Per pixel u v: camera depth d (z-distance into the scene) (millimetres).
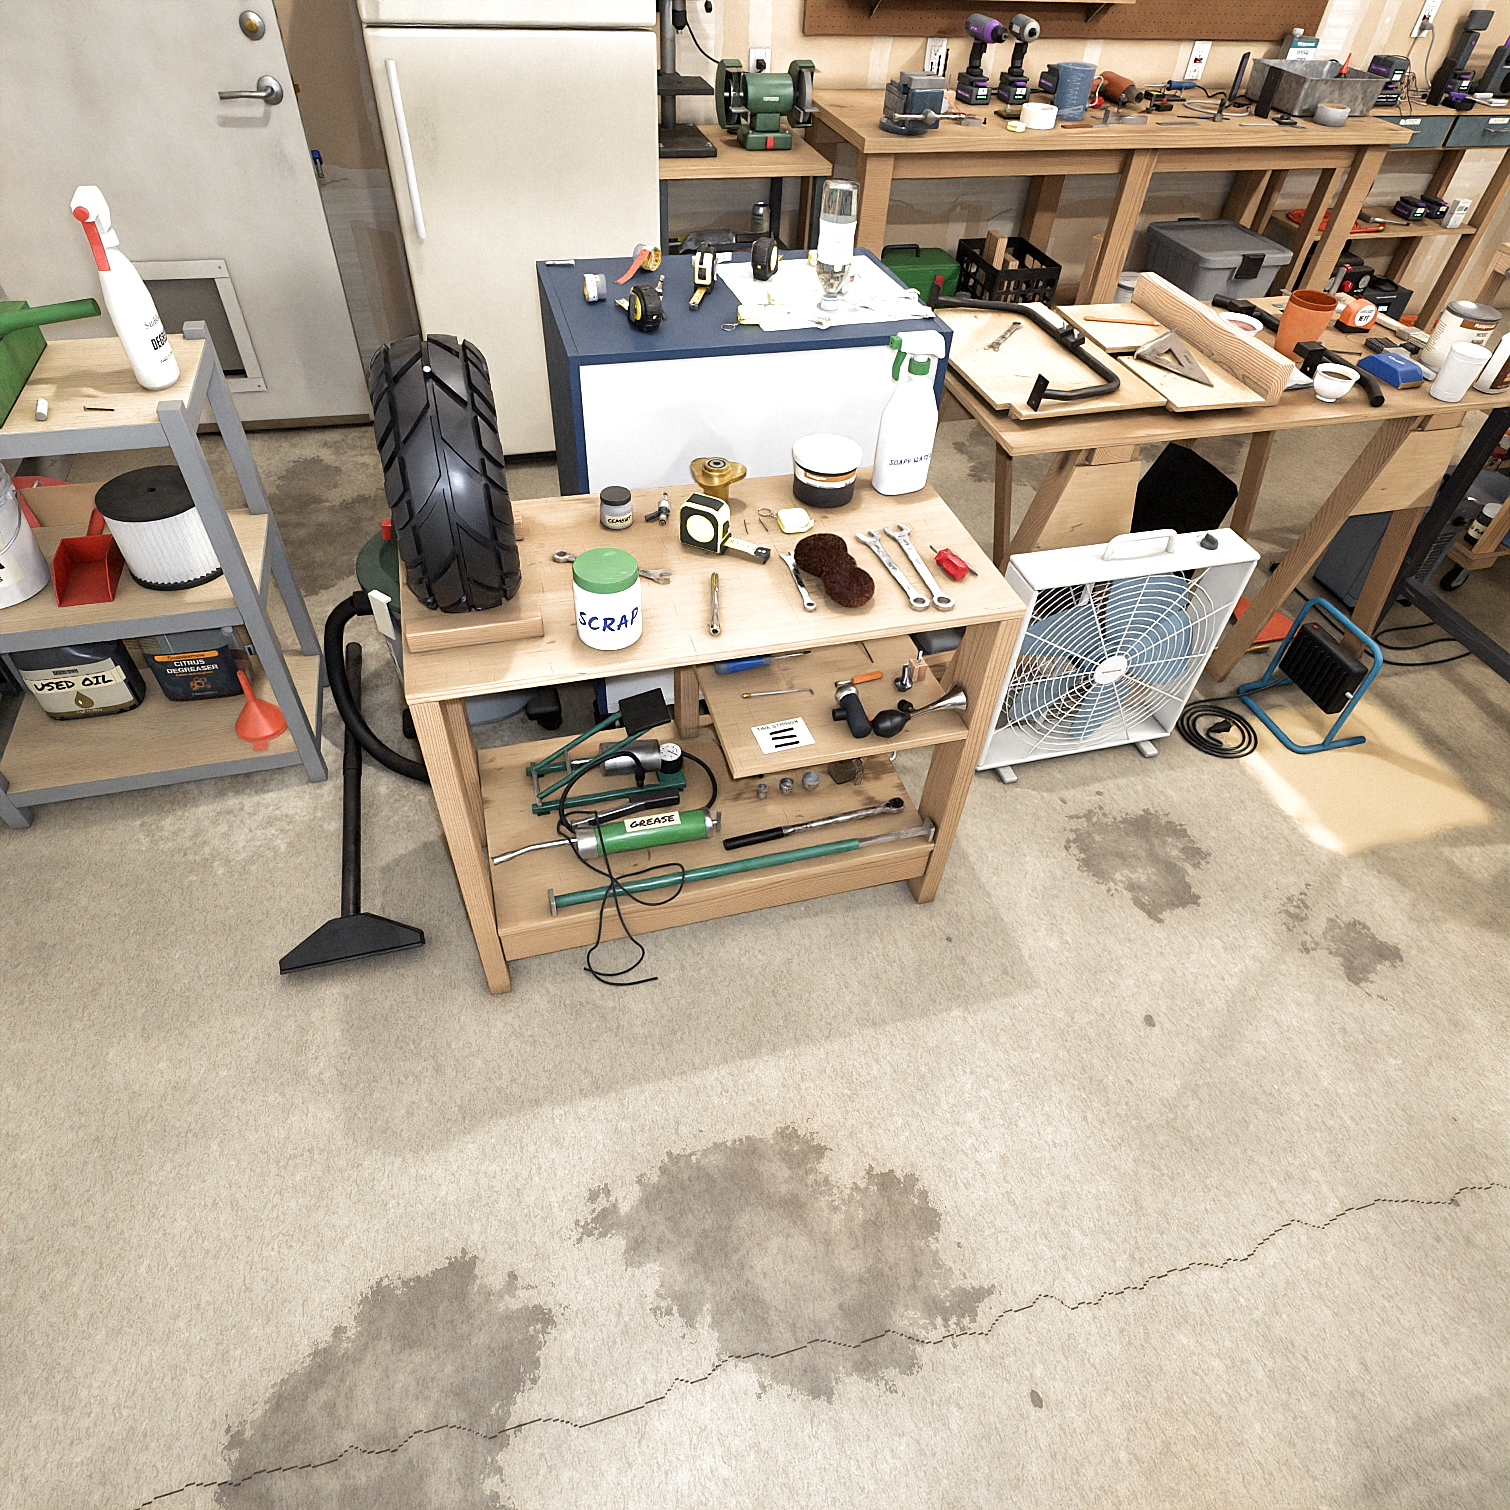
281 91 2549
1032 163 3006
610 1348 1371
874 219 2956
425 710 1247
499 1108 1609
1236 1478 1301
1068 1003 1808
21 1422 1276
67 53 2399
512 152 2451
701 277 1758
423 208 2484
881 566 1480
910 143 2792
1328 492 3263
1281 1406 1363
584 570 1242
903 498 1628
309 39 2746
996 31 2954
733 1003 1771
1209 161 3160
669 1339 1383
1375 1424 1353
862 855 1779
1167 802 2192
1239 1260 1499
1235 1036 1776
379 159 2993
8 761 1967
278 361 3022
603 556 1267
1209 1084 1706
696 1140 1588
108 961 1766
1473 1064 1761
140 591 1775
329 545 2740
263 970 1770
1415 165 3995
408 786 2107
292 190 2714
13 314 1491
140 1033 1670
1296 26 3450
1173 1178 1584
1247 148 3164
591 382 1616
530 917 1644
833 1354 1380
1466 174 4091
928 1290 1446
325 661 2072
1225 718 2404
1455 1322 1452
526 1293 1415
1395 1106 1694
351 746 2115
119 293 1465
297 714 1962
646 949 1844
